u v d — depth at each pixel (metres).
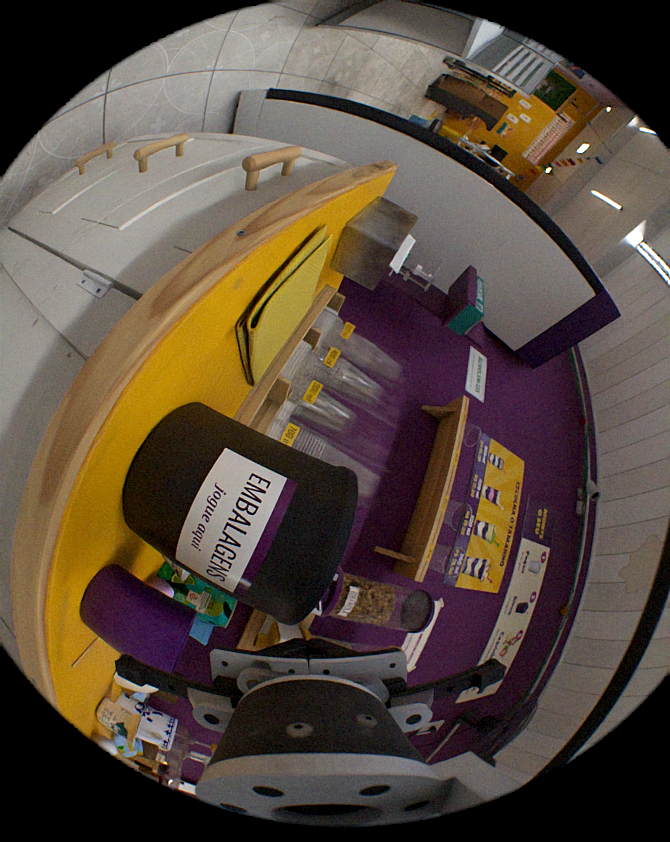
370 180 0.259
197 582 0.249
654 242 0.730
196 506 0.122
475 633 0.626
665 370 0.815
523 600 0.726
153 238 0.153
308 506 0.145
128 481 0.115
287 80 0.454
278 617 0.134
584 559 0.964
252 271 0.158
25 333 0.084
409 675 0.513
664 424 0.773
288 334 0.334
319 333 0.421
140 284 0.132
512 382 1.111
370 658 0.074
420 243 0.894
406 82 1.007
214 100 0.347
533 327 0.964
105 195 0.148
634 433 1.047
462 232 0.773
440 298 0.823
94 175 0.144
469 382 0.981
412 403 0.845
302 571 0.126
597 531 1.051
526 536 0.832
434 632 0.595
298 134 0.583
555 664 0.645
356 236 0.312
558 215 2.623
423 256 0.942
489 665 0.065
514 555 0.789
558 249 0.611
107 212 0.137
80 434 0.070
